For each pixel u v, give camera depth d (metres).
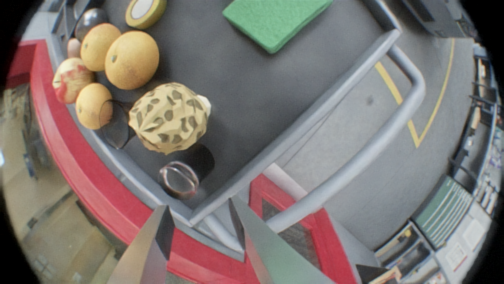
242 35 0.136
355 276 0.617
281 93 0.158
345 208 1.306
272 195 0.993
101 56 0.101
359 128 0.997
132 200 0.213
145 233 0.050
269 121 0.170
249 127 0.174
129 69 0.102
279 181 1.187
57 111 0.132
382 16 0.094
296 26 0.115
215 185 0.207
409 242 1.328
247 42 0.139
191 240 0.250
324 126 1.010
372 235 1.562
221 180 0.203
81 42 0.089
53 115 0.120
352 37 0.125
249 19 0.115
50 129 0.127
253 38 0.131
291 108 0.164
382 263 1.547
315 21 0.124
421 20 0.341
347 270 0.646
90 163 0.176
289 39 0.135
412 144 1.008
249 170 0.169
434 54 0.581
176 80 0.156
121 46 0.088
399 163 1.095
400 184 1.197
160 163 0.199
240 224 0.065
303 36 0.133
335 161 1.108
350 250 0.966
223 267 0.245
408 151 1.040
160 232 0.055
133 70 0.106
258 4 0.107
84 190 0.172
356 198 1.256
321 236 1.047
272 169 1.148
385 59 0.767
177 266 0.231
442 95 0.736
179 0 0.115
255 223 0.064
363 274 0.642
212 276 0.235
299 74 0.149
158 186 0.213
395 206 1.336
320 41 0.133
